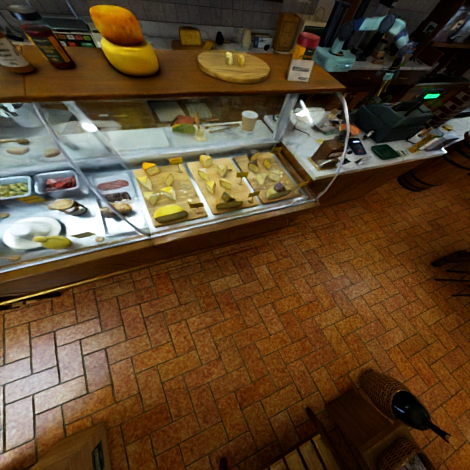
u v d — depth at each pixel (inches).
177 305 52.39
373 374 48.26
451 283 69.02
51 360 43.23
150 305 51.43
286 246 66.23
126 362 45.02
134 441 39.26
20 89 14.20
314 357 51.30
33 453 36.54
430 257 73.25
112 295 51.23
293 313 55.98
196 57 20.66
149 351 46.65
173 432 40.66
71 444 35.38
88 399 41.14
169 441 39.94
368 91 80.29
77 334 46.16
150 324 49.35
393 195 87.09
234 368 47.54
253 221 32.61
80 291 50.57
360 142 40.44
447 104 108.68
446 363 55.57
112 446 38.45
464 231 82.75
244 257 62.00
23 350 43.34
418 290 65.66
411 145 45.28
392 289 64.38
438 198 90.82
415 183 85.02
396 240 74.77
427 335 58.67
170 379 44.78
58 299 48.98
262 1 53.88
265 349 50.50
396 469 28.76
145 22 50.61
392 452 31.25
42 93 14.34
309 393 47.37
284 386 47.36
